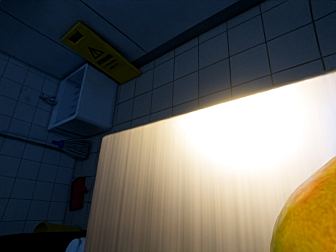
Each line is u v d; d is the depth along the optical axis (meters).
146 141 0.130
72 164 2.000
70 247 0.994
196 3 1.243
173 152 0.113
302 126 0.078
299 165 0.075
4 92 1.691
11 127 1.680
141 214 0.114
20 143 1.706
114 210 0.129
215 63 1.296
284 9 1.109
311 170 0.072
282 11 1.112
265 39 1.128
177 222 0.099
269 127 0.086
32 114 1.819
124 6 1.286
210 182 0.094
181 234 0.096
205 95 1.268
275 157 0.081
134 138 0.138
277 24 1.107
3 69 1.720
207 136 0.103
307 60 0.954
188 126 0.112
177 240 0.096
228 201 0.087
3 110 1.661
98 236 0.131
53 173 1.855
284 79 0.995
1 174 1.573
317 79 0.080
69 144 1.799
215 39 1.358
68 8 1.316
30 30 1.499
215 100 1.209
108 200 0.136
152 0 1.240
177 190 0.104
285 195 0.075
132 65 1.707
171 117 0.123
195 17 1.334
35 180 1.735
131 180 0.128
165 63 1.614
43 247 1.034
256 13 1.215
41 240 1.033
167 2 1.247
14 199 1.601
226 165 0.092
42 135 1.848
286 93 0.085
